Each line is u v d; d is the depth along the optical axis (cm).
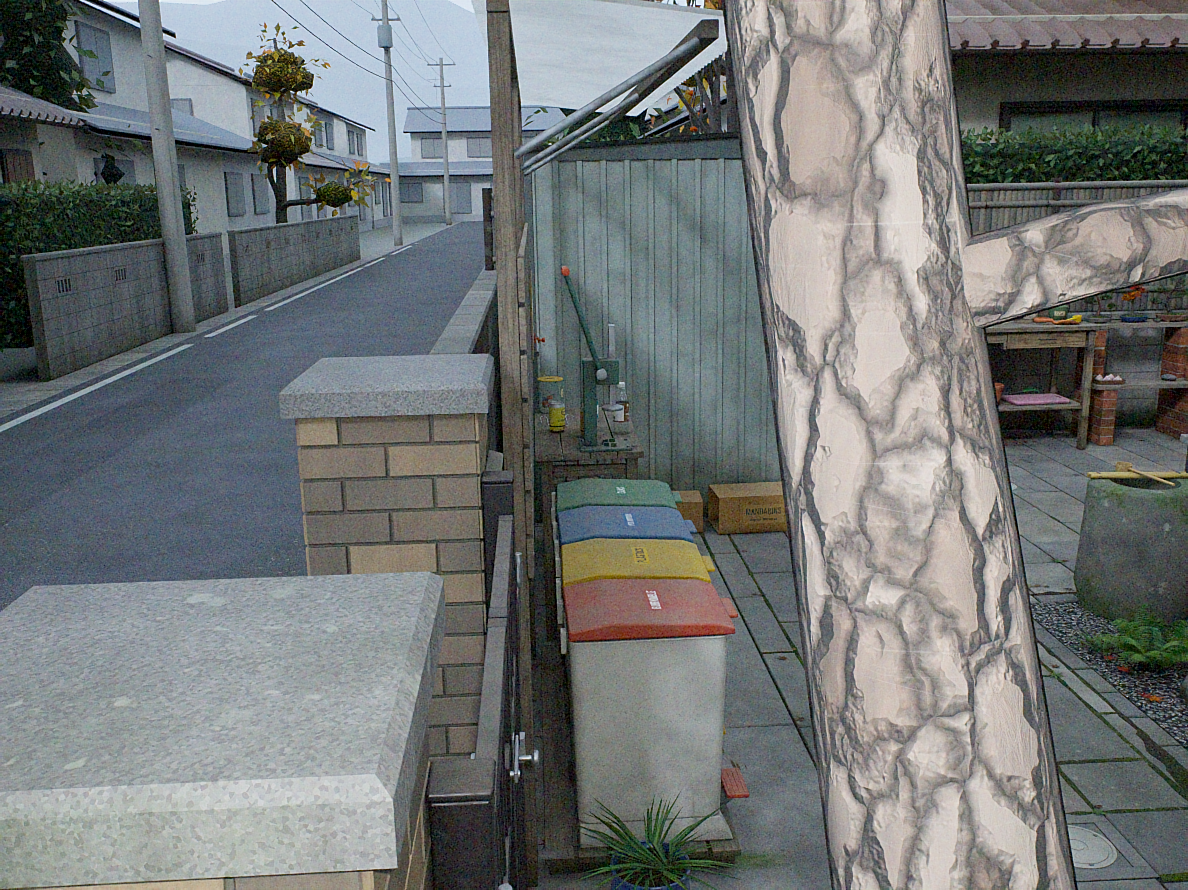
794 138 47.3
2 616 95.8
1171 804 316.5
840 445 48.0
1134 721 365.3
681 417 586.7
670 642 274.4
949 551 46.4
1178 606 438.8
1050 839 46.5
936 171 47.1
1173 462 698.7
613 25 262.5
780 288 49.8
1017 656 47.1
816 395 48.9
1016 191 765.3
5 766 70.4
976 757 45.7
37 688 81.5
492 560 219.8
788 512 52.4
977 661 46.3
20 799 67.2
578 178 553.9
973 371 48.1
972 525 47.0
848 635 48.1
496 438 600.4
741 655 421.8
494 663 147.9
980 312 48.9
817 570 49.2
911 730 46.4
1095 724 363.5
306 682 81.7
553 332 572.1
